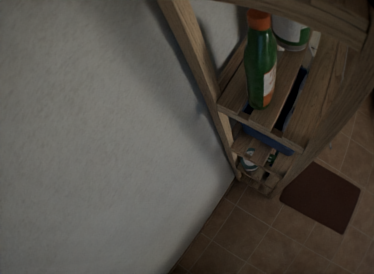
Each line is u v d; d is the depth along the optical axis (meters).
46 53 0.191
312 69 0.463
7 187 0.212
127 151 0.413
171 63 0.391
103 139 0.344
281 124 0.800
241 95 0.506
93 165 0.351
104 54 0.263
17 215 0.240
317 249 1.225
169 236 0.943
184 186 0.769
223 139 0.786
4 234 0.222
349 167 1.323
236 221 1.525
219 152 0.923
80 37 0.218
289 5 0.151
